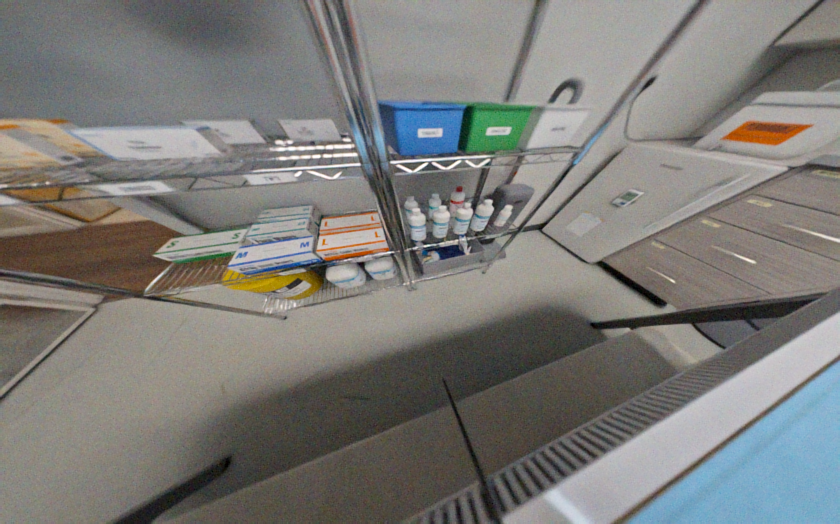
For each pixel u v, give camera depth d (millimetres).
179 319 903
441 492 402
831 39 563
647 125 829
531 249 1359
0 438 589
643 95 686
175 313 927
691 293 831
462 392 698
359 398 680
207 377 722
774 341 222
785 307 415
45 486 519
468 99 541
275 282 646
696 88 722
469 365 769
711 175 664
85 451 570
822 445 144
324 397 681
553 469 143
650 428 152
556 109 334
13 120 260
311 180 305
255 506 385
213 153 314
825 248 541
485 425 485
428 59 441
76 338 827
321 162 589
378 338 848
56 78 332
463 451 449
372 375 736
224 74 379
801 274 586
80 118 379
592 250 1155
